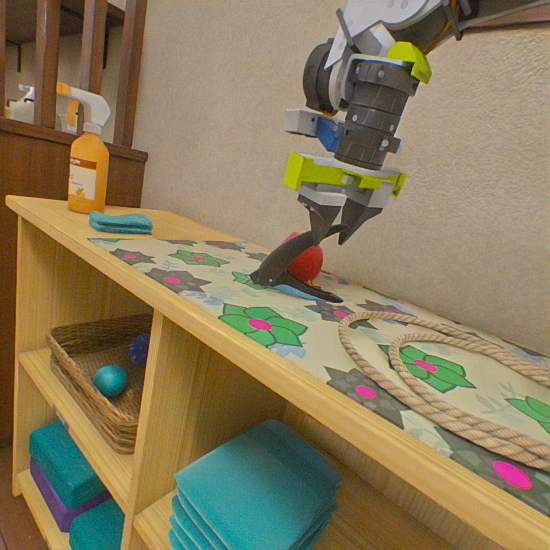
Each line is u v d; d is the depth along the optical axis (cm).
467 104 52.1
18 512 87.8
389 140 34.8
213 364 51.7
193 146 92.3
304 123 40.5
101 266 45.7
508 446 22.3
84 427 63.1
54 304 82.0
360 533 55.1
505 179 49.8
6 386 97.9
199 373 49.9
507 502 19.1
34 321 79.9
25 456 89.6
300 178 34.1
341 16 34.4
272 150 75.8
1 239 85.2
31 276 76.2
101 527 74.2
